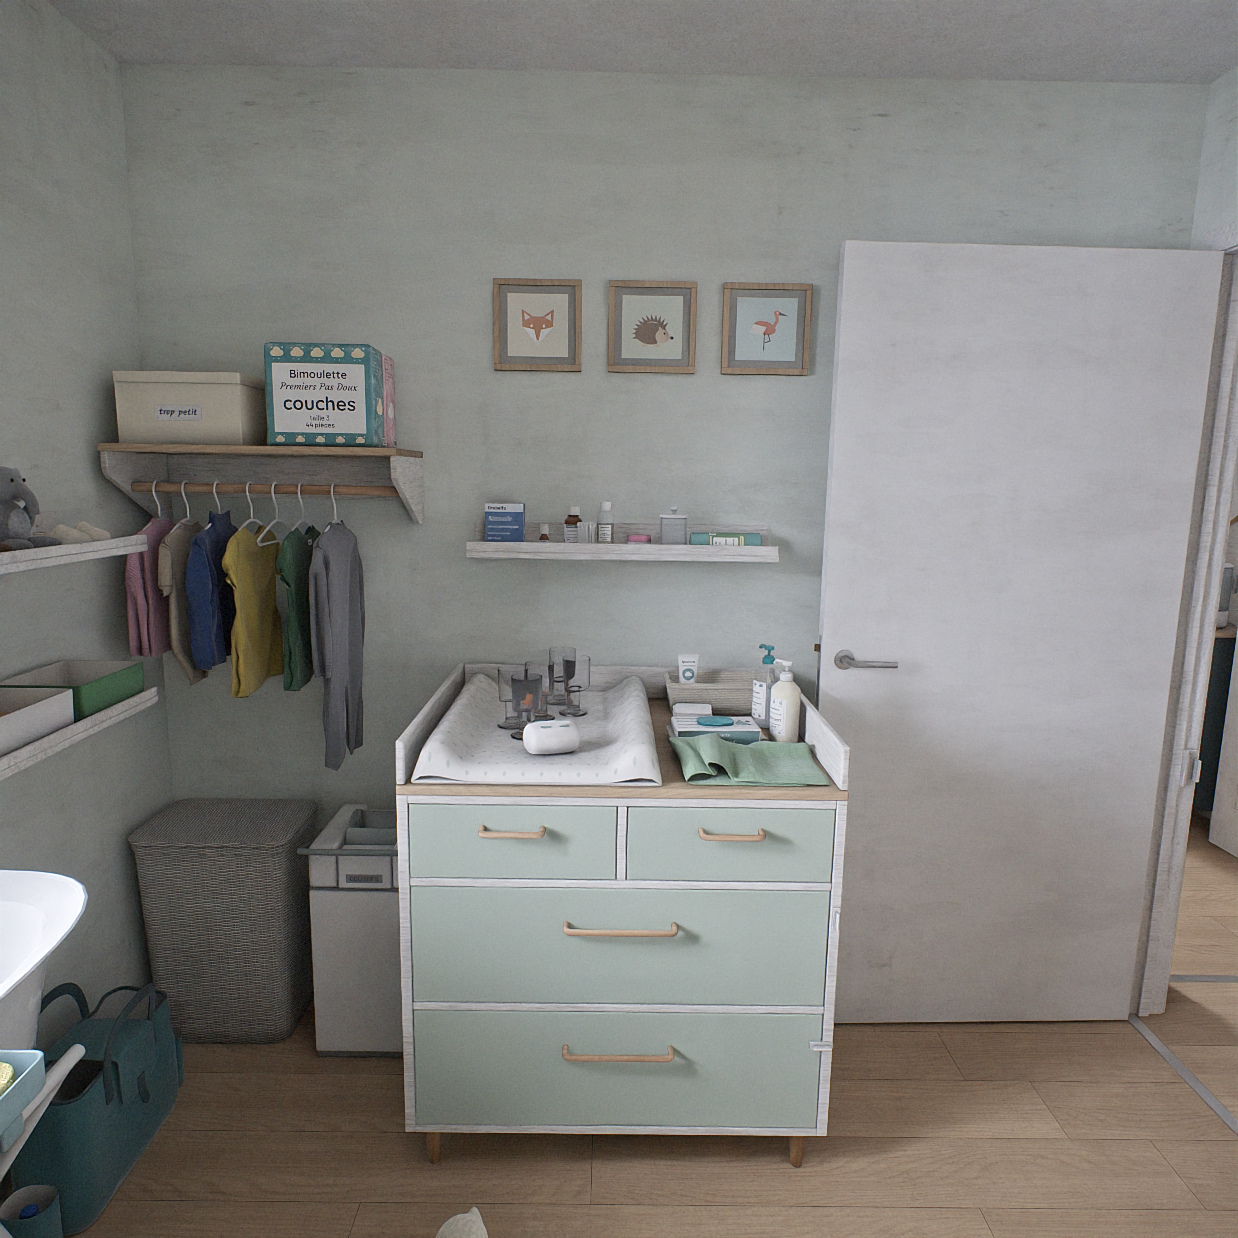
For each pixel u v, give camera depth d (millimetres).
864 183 2202
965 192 2207
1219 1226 1751
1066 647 2217
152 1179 1824
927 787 2265
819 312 2254
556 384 2280
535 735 1764
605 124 2176
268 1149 1910
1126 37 1948
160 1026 1940
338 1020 2181
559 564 2359
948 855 2300
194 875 2161
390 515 2335
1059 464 2138
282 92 2159
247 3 1865
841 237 2223
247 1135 1949
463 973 1762
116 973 2191
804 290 2231
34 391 1847
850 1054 2257
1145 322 2089
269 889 2171
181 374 2010
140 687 1927
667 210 2210
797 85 2163
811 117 2176
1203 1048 2304
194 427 2033
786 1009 1779
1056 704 2242
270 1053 2224
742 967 1763
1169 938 2412
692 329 2239
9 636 1781
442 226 2214
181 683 2408
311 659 2210
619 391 2284
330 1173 1848
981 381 2096
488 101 2165
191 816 2291
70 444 1972
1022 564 2176
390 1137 1950
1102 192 2209
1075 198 2211
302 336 2256
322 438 2030
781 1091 1810
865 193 2206
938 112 2175
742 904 1740
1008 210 2215
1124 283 2072
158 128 2171
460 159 2187
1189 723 2309
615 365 2260
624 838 1715
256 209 2204
